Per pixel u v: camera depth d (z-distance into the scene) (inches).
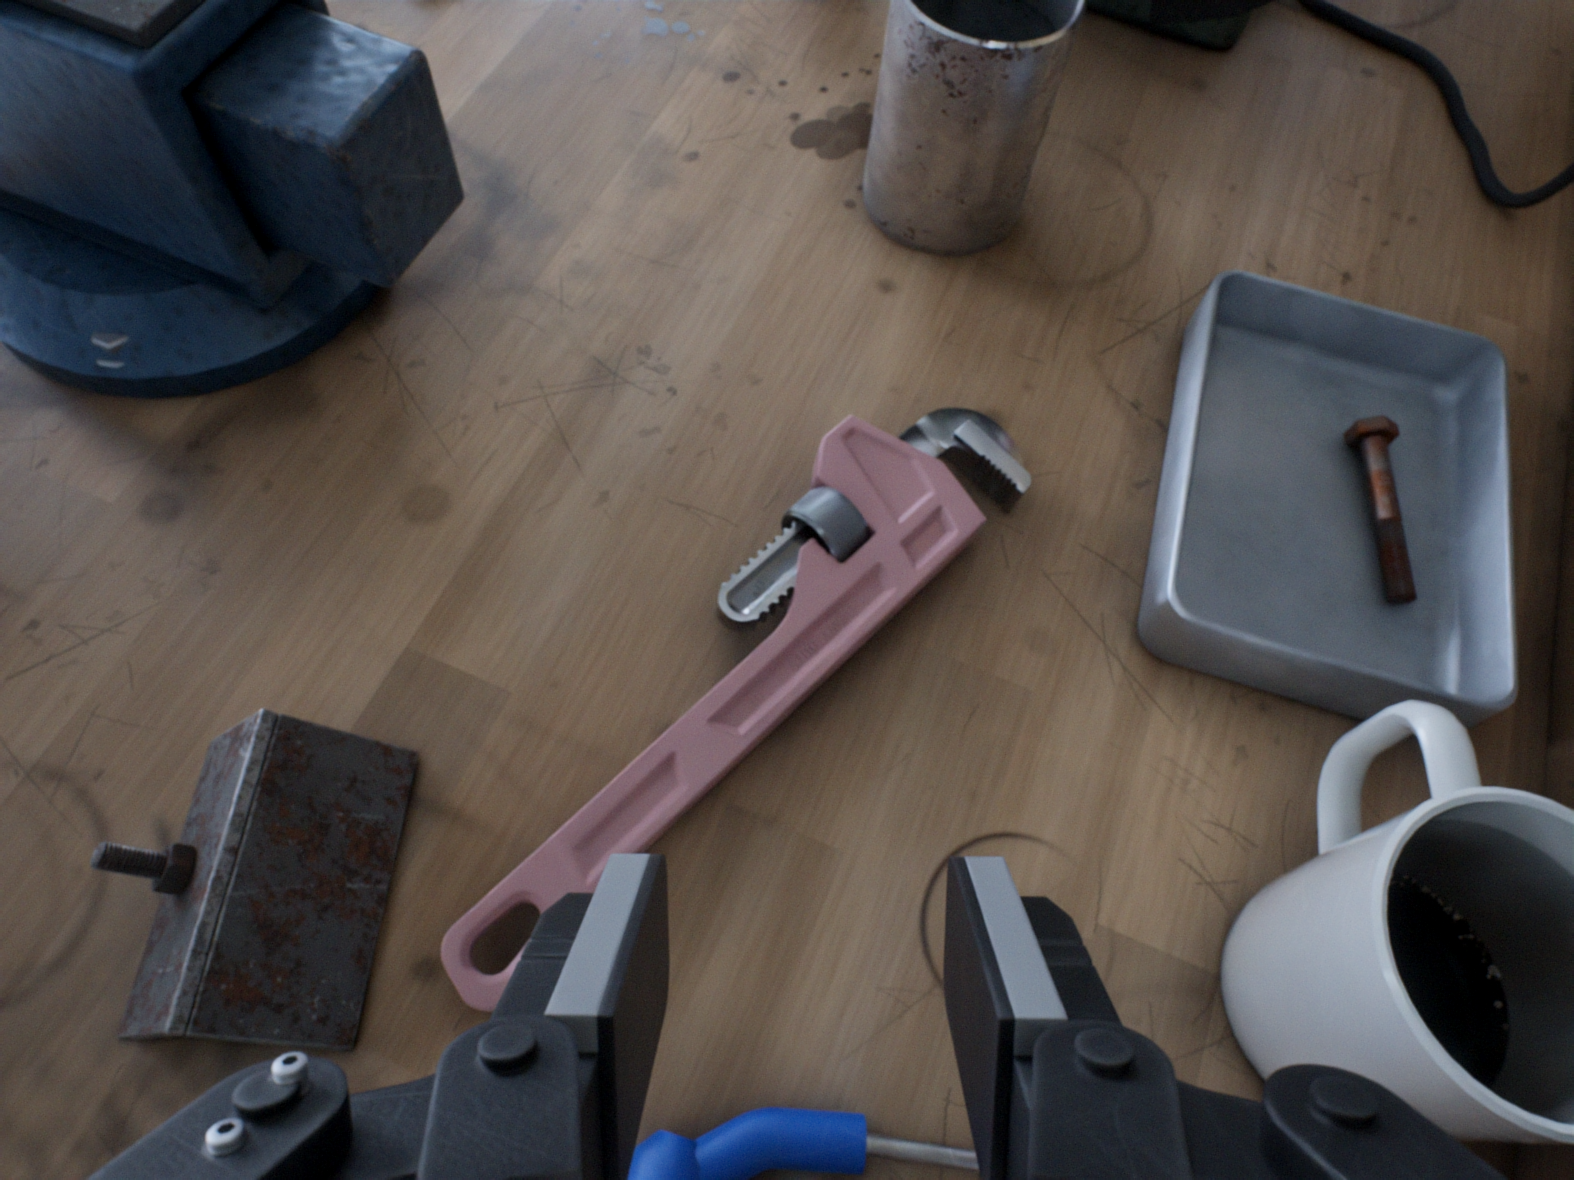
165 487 14.96
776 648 13.65
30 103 12.72
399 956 12.37
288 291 15.67
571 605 14.61
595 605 14.64
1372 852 10.23
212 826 11.84
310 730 12.42
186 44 11.86
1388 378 17.46
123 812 12.87
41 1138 11.27
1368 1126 3.28
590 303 17.09
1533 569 16.16
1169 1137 3.25
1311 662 13.68
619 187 18.33
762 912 12.92
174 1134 3.23
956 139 16.06
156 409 15.53
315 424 15.63
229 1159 3.13
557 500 15.36
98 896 12.41
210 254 14.05
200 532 14.68
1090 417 16.83
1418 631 15.35
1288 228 19.18
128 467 15.06
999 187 17.02
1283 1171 3.31
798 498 15.70
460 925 11.90
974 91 15.30
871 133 17.59
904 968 12.75
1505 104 21.34
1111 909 13.27
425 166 13.77
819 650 13.86
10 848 12.58
